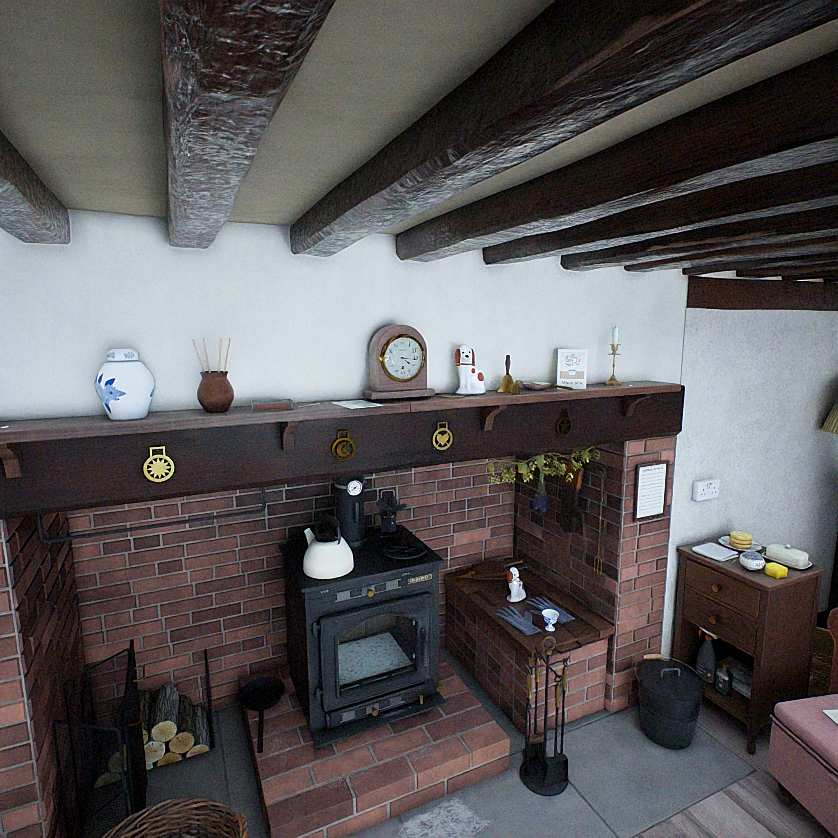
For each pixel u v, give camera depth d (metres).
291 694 2.497
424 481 2.912
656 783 2.175
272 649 2.676
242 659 2.620
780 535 2.945
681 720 2.303
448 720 2.327
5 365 1.380
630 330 2.270
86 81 0.672
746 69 0.650
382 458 1.840
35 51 0.597
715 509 2.675
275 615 2.657
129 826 1.612
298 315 1.676
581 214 1.048
